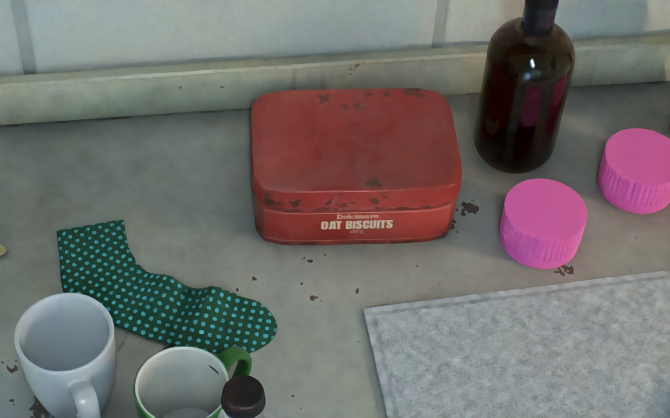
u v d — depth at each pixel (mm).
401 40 1351
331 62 1321
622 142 1265
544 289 1186
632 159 1249
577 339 1146
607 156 1251
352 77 1336
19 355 1009
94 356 1099
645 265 1212
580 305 1173
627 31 1376
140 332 1147
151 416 978
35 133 1327
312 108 1244
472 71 1349
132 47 1316
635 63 1367
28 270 1199
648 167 1241
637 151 1257
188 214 1251
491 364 1126
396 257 1216
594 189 1281
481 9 1330
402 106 1247
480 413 1090
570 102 1370
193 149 1313
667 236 1238
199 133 1330
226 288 1187
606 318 1162
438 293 1186
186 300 1174
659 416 1089
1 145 1314
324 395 1106
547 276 1202
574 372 1121
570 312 1167
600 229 1244
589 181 1289
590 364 1127
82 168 1293
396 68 1334
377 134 1220
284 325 1158
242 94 1337
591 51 1346
